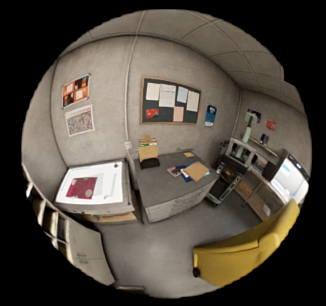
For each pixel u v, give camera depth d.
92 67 0.314
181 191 0.778
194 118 1.223
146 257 0.517
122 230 0.846
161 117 1.023
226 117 1.545
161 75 0.725
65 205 0.277
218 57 0.531
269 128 0.871
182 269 0.331
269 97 0.567
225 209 1.247
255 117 0.628
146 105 0.869
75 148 0.690
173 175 0.961
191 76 0.833
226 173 1.915
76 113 0.517
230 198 1.472
